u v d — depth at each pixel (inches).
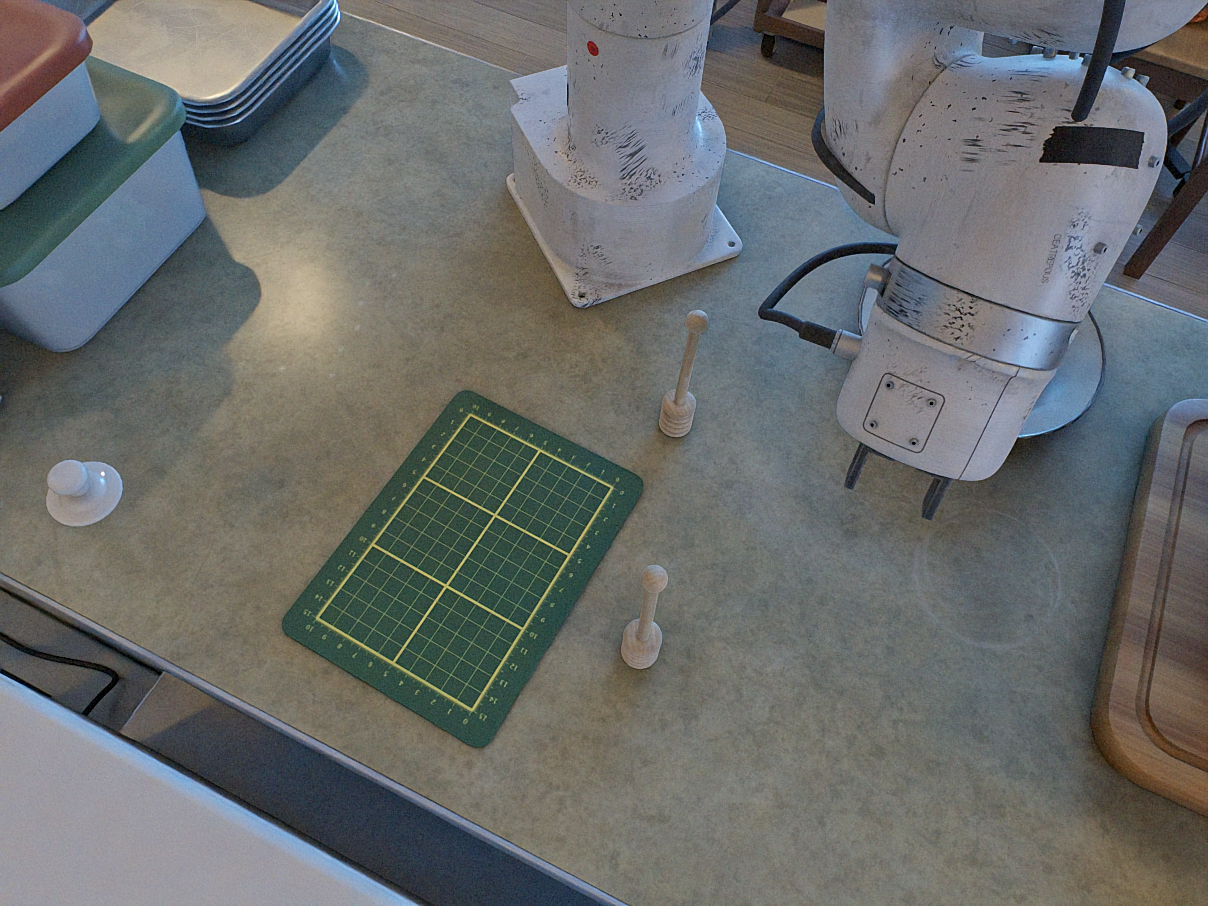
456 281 23.98
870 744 18.53
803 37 83.37
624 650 18.74
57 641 36.66
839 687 19.08
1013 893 17.28
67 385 21.95
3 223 19.69
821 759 18.35
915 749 18.52
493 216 25.15
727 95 86.28
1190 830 17.96
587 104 20.51
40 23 19.46
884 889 17.22
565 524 20.55
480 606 19.52
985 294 13.12
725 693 18.93
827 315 23.91
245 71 26.48
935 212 13.52
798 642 19.53
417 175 25.80
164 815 15.35
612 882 17.10
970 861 17.52
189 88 26.04
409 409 22.00
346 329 23.08
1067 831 17.86
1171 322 24.25
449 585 19.73
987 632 19.80
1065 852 17.67
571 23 19.35
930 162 13.40
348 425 21.71
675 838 17.52
